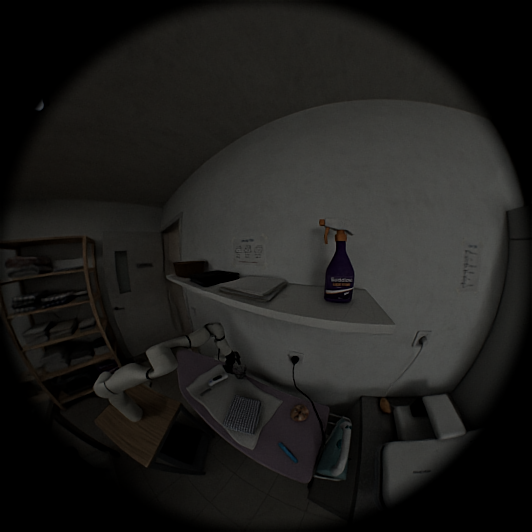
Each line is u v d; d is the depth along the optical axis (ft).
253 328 2.127
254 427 0.770
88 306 1.776
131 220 3.530
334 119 0.916
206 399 1.232
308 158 1.297
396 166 0.697
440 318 0.511
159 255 4.766
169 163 2.135
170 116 0.864
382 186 0.881
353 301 0.881
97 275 2.283
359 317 0.624
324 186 1.274
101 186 1.468
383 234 0.986
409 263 0.825
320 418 0.873
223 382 1.677
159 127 0.983
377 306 0.704
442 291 0.528
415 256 0.771
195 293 3.156
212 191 2.385
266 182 1.687
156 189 3.136
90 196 1.446
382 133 0.632
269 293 1.128
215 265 2.490
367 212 1.055
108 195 2.044
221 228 2.291
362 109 0.616
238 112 1.177
